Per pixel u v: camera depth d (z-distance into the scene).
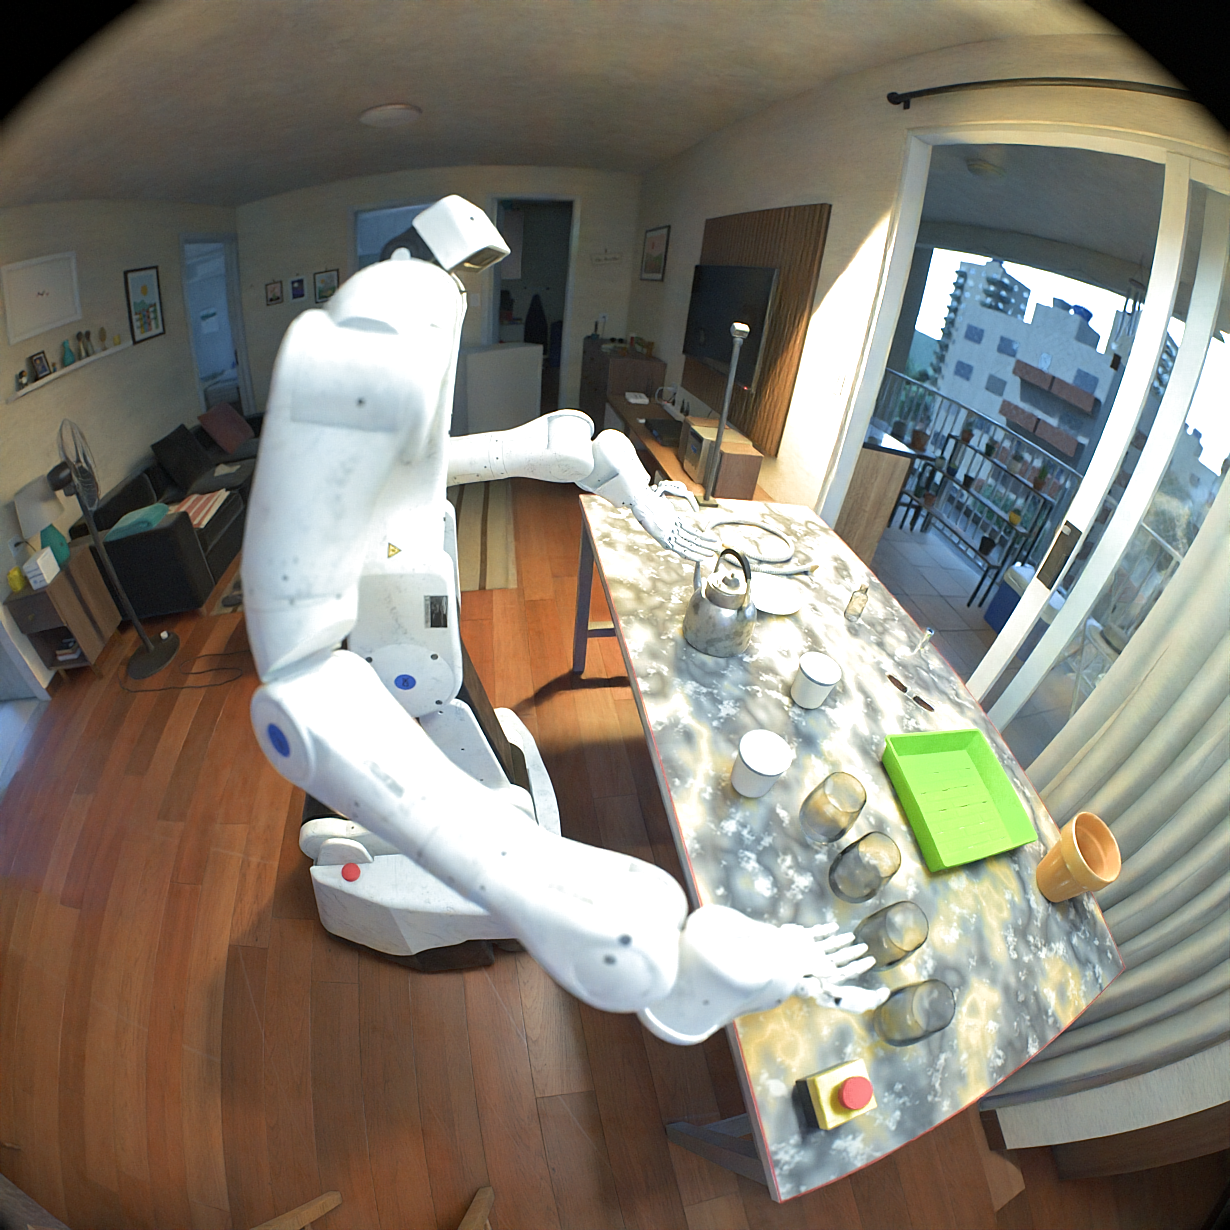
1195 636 0.428
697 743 0.798
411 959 0.996
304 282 2.868
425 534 0.521
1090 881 0.494
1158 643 0.526
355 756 0.320
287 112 0.897
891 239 0.958
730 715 0.848
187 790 1.300
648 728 0.819
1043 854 0.656
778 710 0.866
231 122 0.768
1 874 0.795
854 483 1.851
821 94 0.852
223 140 0.904
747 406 2.005
